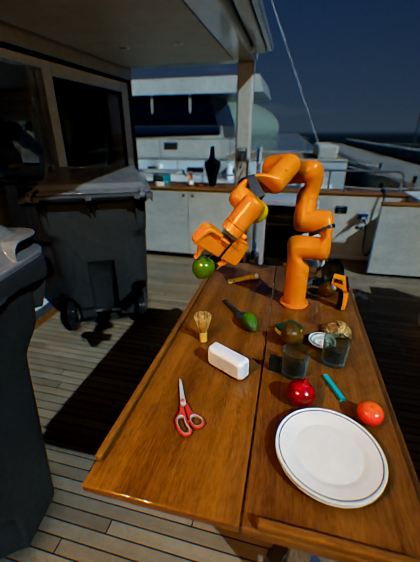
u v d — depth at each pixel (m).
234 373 0.996
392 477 0.721
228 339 1.207
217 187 3.589
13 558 1.184
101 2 1.798
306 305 1.413
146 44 2.666
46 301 2.985
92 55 3.068
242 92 3.501
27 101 4.108
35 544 1.224
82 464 1.518
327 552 0.597
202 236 0.987
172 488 0.704
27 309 1.094
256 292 1.555
